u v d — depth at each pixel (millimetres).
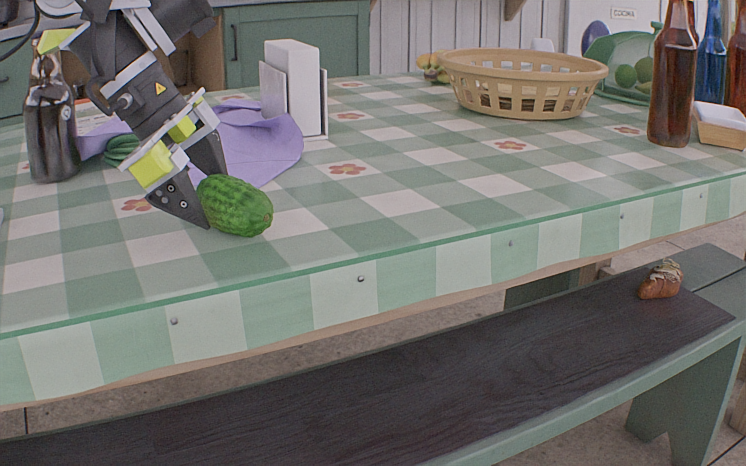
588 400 846
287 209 644
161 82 528
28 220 624
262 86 943
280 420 815
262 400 853
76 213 640
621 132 948
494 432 790
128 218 626
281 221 616
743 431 1336
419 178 731
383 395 865
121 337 473
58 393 455
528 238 631
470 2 3300
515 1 3314
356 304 561
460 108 1068
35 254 547
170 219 622
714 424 1163
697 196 752
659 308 1063
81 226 608
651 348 950
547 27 3588
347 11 2376
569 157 815
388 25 3141
